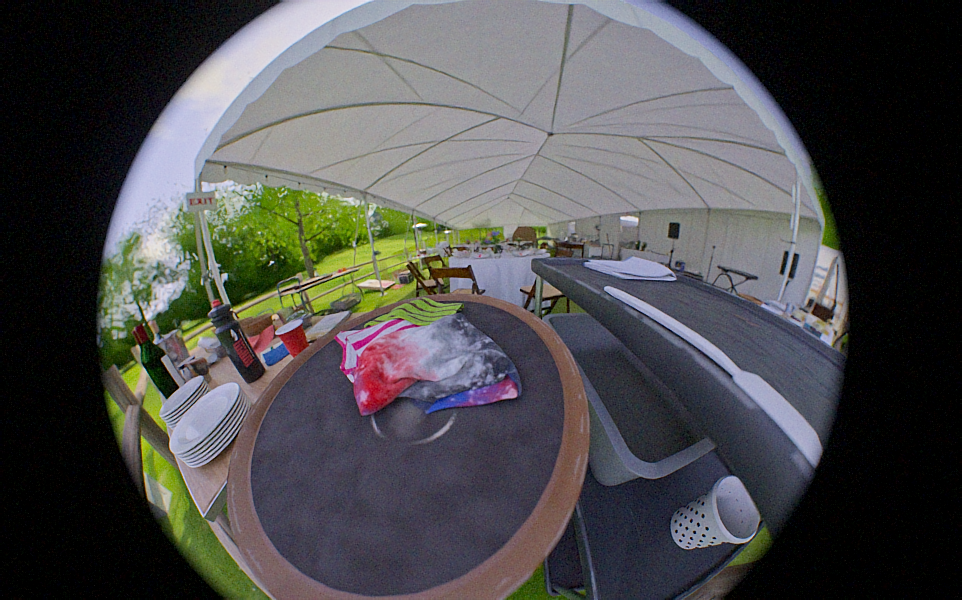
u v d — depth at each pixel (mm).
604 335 603
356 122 1243
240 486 64
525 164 5398
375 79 684
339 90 650
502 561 63
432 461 144
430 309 485
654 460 238
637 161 2610
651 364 125
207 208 492
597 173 4148
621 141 2303
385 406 209
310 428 165
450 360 259
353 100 898
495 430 173
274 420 163
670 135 1189
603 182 4490
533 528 83
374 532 79
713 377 61
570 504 87
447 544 77
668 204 3393
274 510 65
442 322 321
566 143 3374
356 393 200
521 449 150
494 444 158
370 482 120
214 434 99
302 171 1451
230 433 129
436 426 182
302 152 1168
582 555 134
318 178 1761
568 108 1539
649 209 4416
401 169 2914
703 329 131
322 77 411
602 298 209
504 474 129
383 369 234
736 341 94
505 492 114
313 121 881
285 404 194
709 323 139
